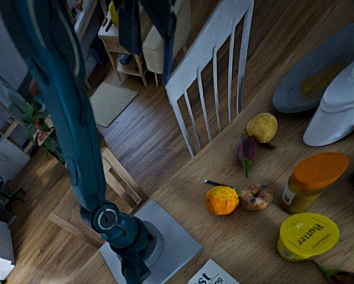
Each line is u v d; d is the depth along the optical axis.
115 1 2.265
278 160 0.457
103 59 3.256
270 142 0.470
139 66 2.209
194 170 0.574
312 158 0.320
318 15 1.440
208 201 0.433
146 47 1.948
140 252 0.471
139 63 2.193
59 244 2.059
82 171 0.261
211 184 0.528
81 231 0.800
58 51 0.183
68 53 0.184
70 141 0.232
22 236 2.629
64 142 0.248
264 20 1.689
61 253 1.984
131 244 0.439
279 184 0.436
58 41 0.178
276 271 0.383
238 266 0.425
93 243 0.879
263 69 1.529
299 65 0.498
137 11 0.325
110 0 2.270
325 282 0.336
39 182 3.009
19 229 2.766
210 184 0.530
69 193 0.680
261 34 1.659
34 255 2.268
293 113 0.481
